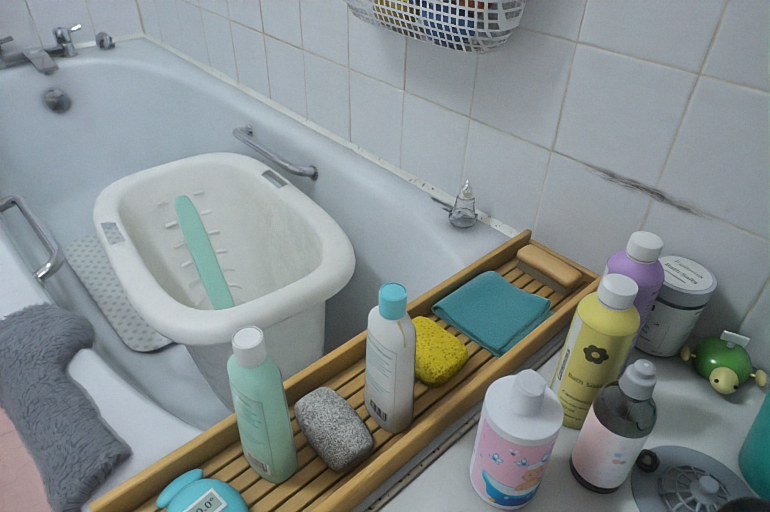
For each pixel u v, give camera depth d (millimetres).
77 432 555
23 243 1213
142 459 556
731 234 637
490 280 753
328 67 1094
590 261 803
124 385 636
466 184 864
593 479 526
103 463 529
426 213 943
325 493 520
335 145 1149
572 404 575
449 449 573
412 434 542
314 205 999
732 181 612
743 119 579
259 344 435
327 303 1217
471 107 857
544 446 457
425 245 912
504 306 723
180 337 746
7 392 637
